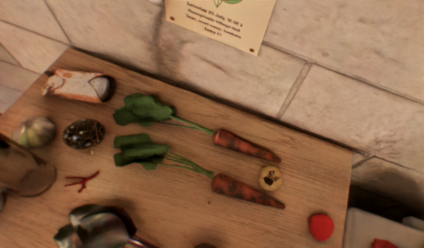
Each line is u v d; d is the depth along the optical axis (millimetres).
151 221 449
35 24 547
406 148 545
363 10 320
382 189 756
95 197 448
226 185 476
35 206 425
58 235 406
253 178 522
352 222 572
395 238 573
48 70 506
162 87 576
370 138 551
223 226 469
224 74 508
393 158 593
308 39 380
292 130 594
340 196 543
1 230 401
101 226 402
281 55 422
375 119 493
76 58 566
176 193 479
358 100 461
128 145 475
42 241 405
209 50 462
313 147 584
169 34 456
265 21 372
